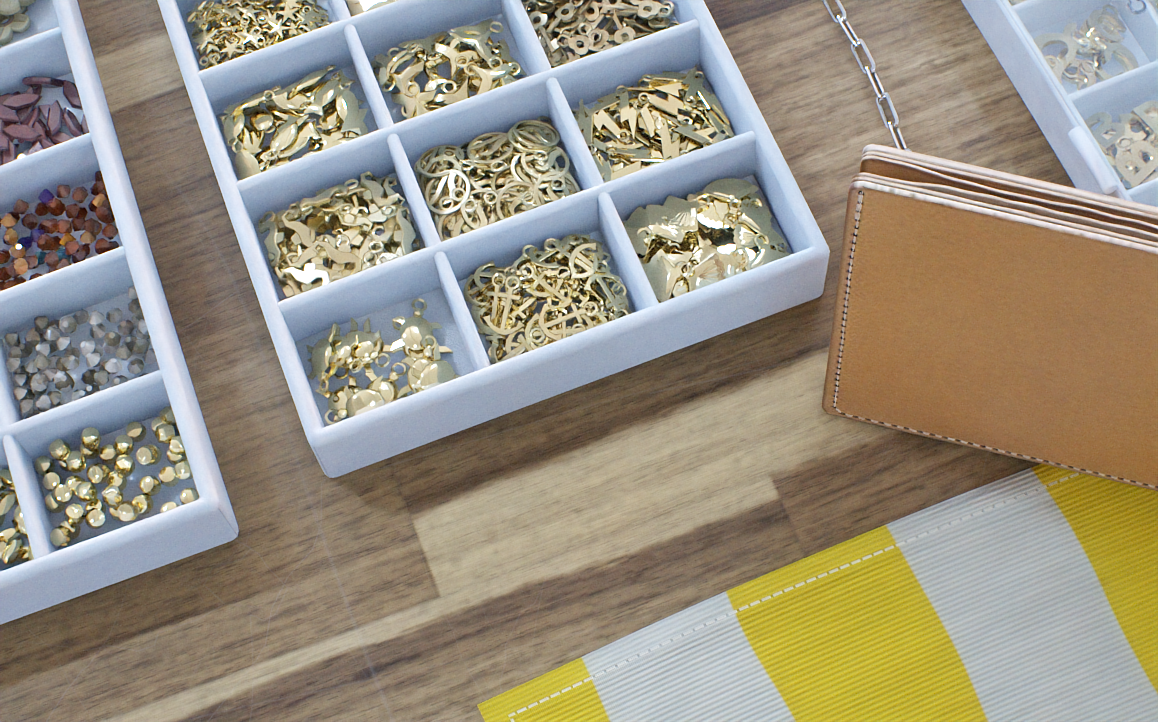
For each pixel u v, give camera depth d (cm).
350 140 44.9
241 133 46.4
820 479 43.3
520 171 45.5
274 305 43.1
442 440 44.1
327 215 45.1
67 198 46.6
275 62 46.4
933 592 41.9
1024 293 36.2
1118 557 42.1
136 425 43.6
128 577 42.9
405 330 44.1
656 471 43.6
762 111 47.2
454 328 44.7
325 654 42.2
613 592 42.5
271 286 43.4
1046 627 41.5
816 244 43.1
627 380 44.5
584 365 43.4
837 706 41.1
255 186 44.6
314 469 43.9
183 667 42.1
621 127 46.4
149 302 43.2
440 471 43.8
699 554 42.7
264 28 47.9
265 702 41.8
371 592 42.7
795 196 43.6
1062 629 41.5
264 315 43.1
